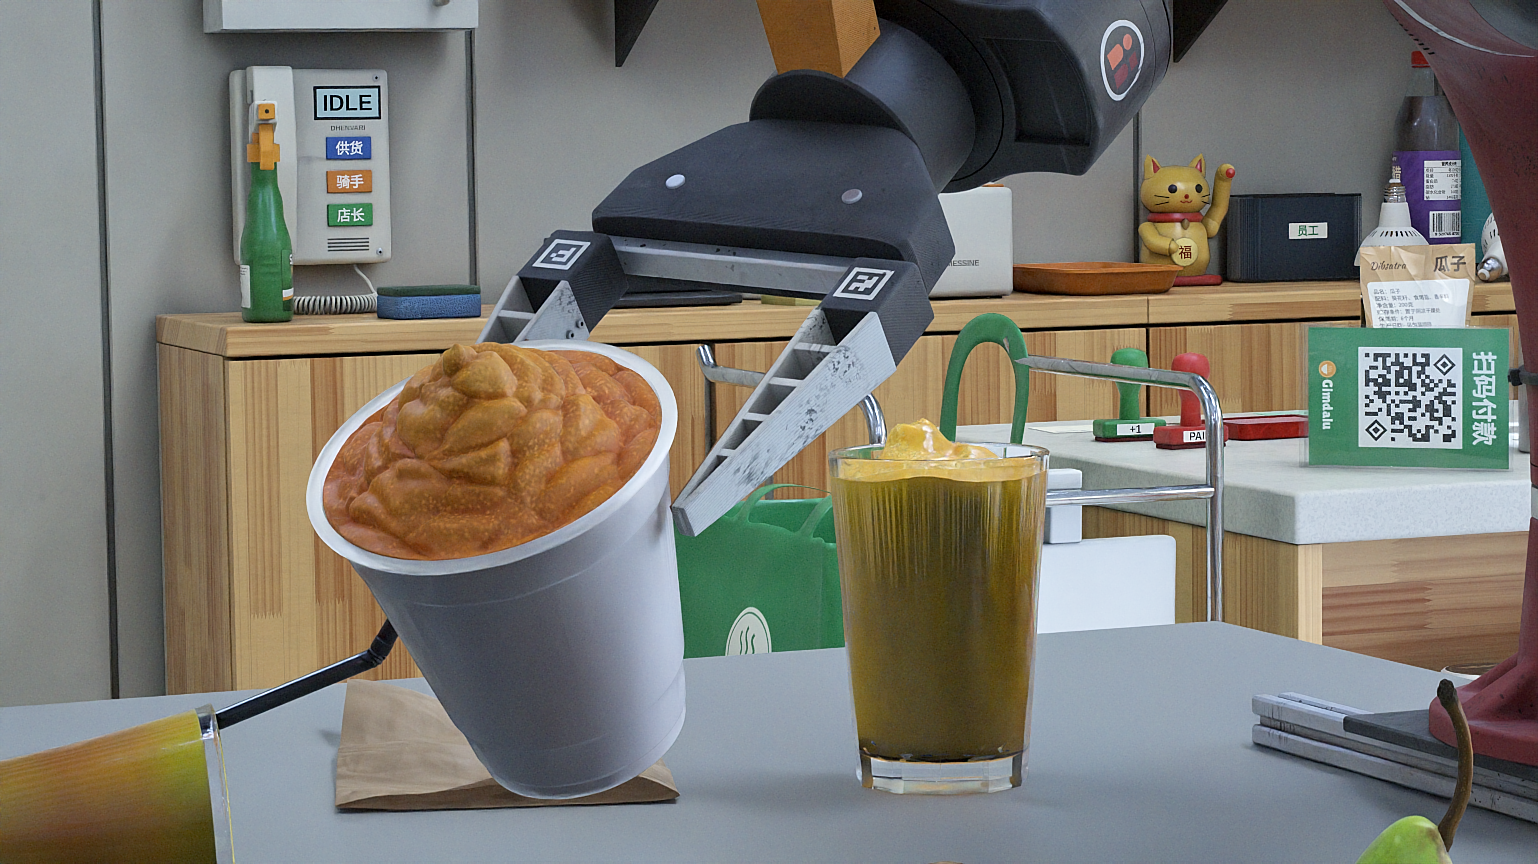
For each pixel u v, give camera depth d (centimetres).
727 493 98.5
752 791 147.8
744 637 276.2
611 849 136.4
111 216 410.4
